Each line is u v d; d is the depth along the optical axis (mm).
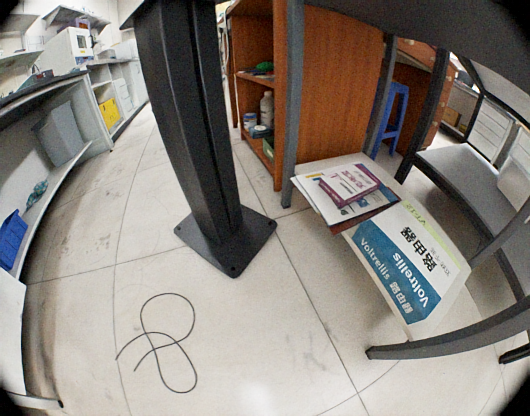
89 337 288
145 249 538
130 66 1515
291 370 300
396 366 252
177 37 162
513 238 188
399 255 264
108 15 1096
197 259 519
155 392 230
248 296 441
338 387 252
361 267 476
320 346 337
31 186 550
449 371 162
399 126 765
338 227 378
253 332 373
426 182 752
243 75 647
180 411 205
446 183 419
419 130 477
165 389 243
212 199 404
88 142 984
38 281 352
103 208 685
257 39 632
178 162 342
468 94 952
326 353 322
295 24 235
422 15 89
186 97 235
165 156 969
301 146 593
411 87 664
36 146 582
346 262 493
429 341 143
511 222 124
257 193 712
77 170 1033
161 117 271
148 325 364
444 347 104
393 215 330
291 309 412
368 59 402
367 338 330
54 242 522
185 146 285
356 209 403
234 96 1010
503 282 248
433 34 130
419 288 214
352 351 314
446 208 611
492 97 350
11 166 333
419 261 248
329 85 452
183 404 222
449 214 583
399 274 239
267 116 884
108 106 1115
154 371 274
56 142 653
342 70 421
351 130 612
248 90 825
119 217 642
